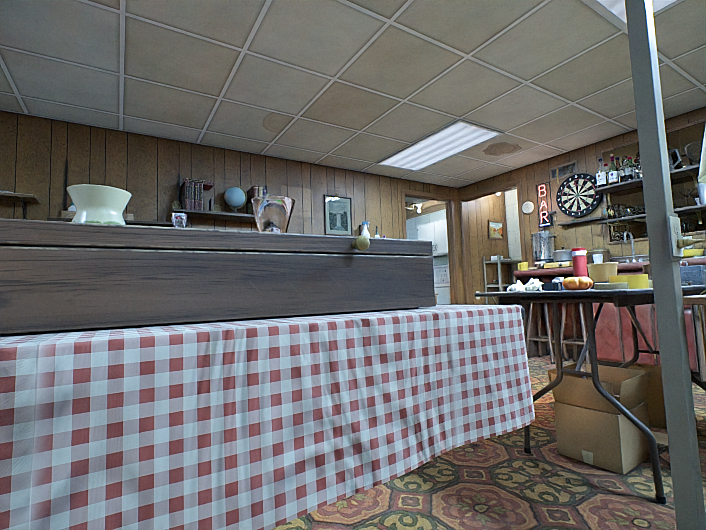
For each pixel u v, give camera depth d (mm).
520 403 398
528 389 410
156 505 220
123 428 215
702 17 2046
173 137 3339
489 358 384
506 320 406
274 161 3878
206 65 2319
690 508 1014
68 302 270
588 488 1394
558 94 2817
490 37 2149
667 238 1064
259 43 2133
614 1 1894
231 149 3650
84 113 2859
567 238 4017
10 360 192
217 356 246
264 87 2586
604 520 1202
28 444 193
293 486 260
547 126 3376
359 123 3189
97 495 206
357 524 1226
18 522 188
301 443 267
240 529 238
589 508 1270
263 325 269
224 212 3295
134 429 218
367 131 3353
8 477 187
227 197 3404
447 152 3906
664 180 1075
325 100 2789
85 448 205
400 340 327
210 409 239
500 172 4683
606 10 1950
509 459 1651
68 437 202
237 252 333
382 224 4555
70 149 2967
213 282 321
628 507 1268
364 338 307
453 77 2544
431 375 342
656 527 1159
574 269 2040
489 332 389
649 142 1103
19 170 2790
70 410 203
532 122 3283
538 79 2604
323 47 2187
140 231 296
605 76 2595
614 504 1288
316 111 2953
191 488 229
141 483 217
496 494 1375
